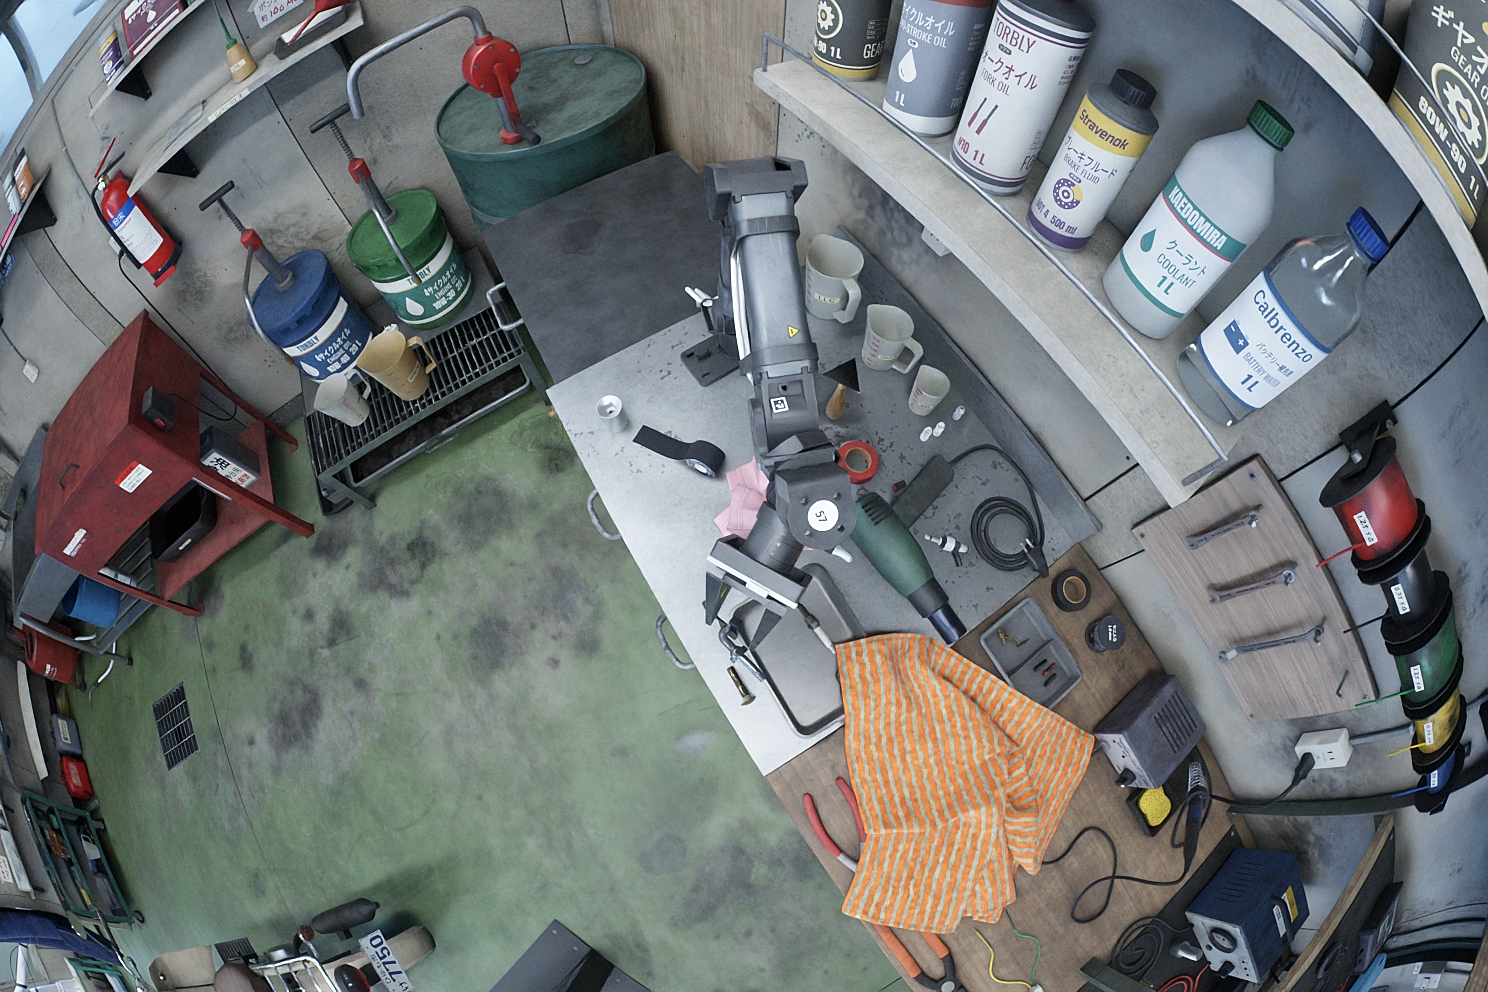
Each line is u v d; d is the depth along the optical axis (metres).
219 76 0.725
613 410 0.825
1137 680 0.704
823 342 0.915
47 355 0.729
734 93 0.980
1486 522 0.160
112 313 0.920
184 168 0.817
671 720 1.465
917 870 0.611
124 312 0.961
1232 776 0.623
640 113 1.200
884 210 0.816
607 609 1.579
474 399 1.720
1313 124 0.226
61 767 0.871
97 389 0.864
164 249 0.890
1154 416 0.391
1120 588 0.746
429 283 1.435
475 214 1.302
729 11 0.819
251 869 1.163
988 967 0.553
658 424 0.852
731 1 0.795
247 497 1.310
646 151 1.314
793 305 0.489
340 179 1.245
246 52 0.687
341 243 1.414
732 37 0.865
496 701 1.466
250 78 0.724
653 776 1.404
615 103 1.141
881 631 0.737
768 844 1.338
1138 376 0.406
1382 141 0.093
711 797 1.386
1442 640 0.191
